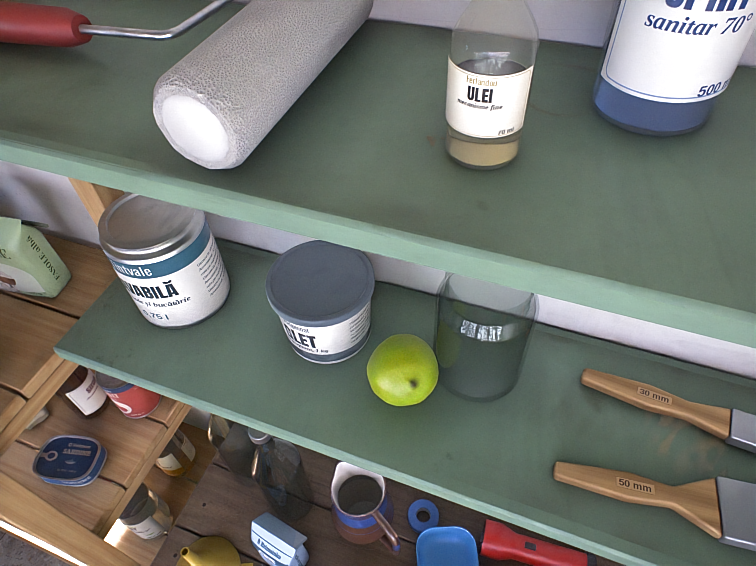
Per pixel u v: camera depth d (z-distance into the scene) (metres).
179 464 1.199
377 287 0.626
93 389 0.944
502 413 0.516
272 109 0.282
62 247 0.827
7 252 0.686
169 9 0.432
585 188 0.268
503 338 0.572
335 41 0.331
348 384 0.545
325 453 0.513
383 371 0.484
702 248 0.239
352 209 0.267
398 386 0.482
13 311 0.748
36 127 0.329
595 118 0.306
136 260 0.515
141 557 1.134
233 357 0.573
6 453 0.946
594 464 0.481
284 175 0.287
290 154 0.299
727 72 0.267
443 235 0.252
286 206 0.272
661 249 0.240
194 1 0.440
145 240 0.519
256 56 0.273
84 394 0.928
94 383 0.947
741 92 0.316
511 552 0.884
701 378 0.530
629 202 0.260
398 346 0.491
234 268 0.657
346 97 0.334
